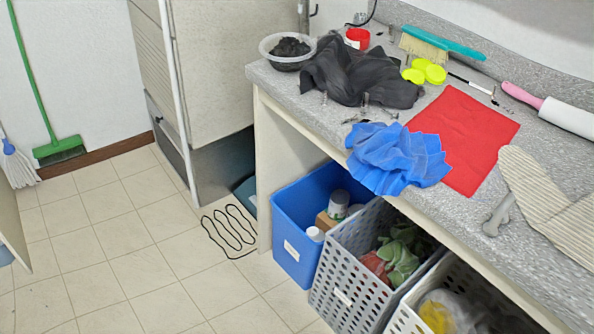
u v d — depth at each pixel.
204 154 1.542
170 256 1.411
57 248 1.416
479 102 0.720
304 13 1.300
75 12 1.649
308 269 1.105
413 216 0.604
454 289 0.968
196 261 1.383
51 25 1.610
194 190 1.594
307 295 1.172
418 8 1.013
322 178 1.324
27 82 1.630
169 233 1.527
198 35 1.332
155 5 1.356
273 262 1.347
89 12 1.682
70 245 1.441
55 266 1.321
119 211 1.647
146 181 1.826
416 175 0.563
